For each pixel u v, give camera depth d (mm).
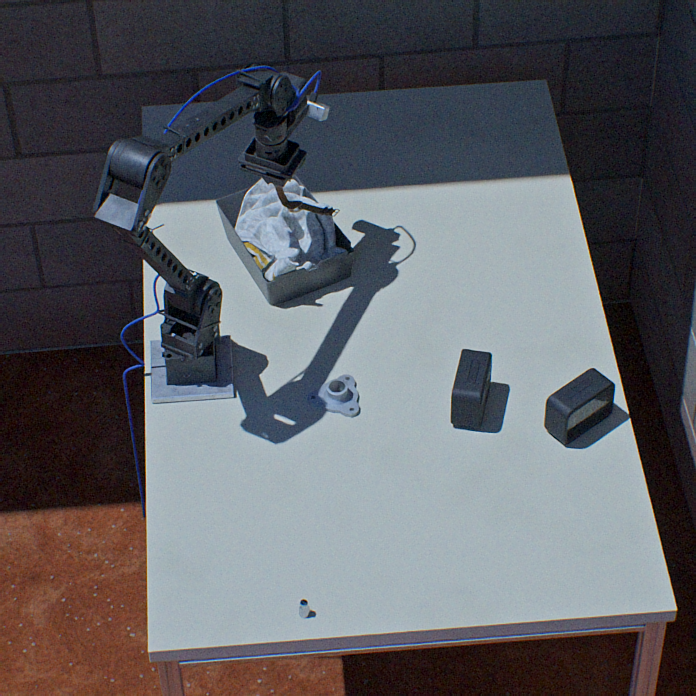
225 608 3103
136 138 3037
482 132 3915
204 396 3412
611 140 4361
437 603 3102
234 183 3821
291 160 3443
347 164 3854
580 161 4396
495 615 3083
